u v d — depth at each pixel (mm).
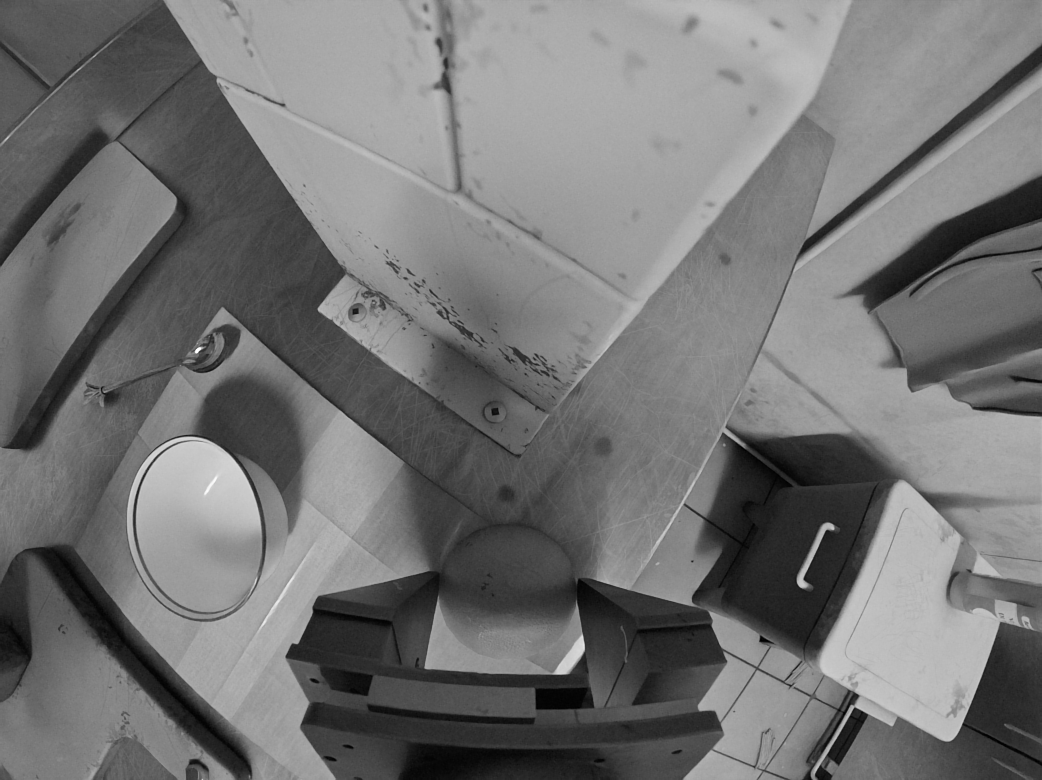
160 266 227
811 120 303
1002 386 330
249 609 183
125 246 214
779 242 262
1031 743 435
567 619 179
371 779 78
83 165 238
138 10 203
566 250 73
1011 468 426
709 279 249
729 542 1049
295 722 170
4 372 186
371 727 68
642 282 67
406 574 196
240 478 188
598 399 227
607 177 50
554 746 68
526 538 190
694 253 252
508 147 56
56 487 186
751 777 879
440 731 70
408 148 71
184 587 148
